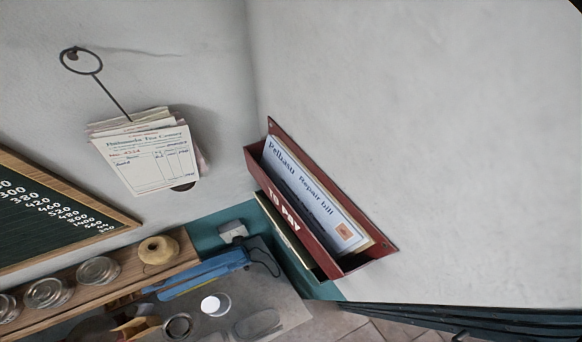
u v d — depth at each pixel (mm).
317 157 300
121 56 251
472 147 128
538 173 109
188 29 256
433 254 202
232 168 527
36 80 237
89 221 458
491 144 119
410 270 247
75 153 326
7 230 386
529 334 351
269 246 1397
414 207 193
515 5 87
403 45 132
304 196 349
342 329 1428
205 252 968
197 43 272
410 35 126
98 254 599
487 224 144
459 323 482
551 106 94
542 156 104
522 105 101
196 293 903
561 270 121
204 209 637
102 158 353
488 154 123
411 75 137
